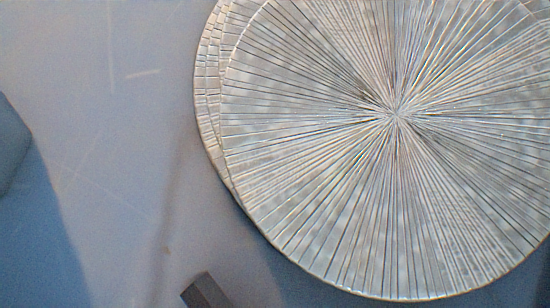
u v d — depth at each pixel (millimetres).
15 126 324
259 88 331
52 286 331
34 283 332
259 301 328
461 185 319
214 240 335
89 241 335
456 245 314
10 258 334
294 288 329
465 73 331
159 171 342
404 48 334
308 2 340
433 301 327
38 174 343
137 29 358
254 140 325
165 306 328
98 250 334
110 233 336
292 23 338
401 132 325
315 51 334
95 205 339
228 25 341
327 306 327
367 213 317
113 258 333
